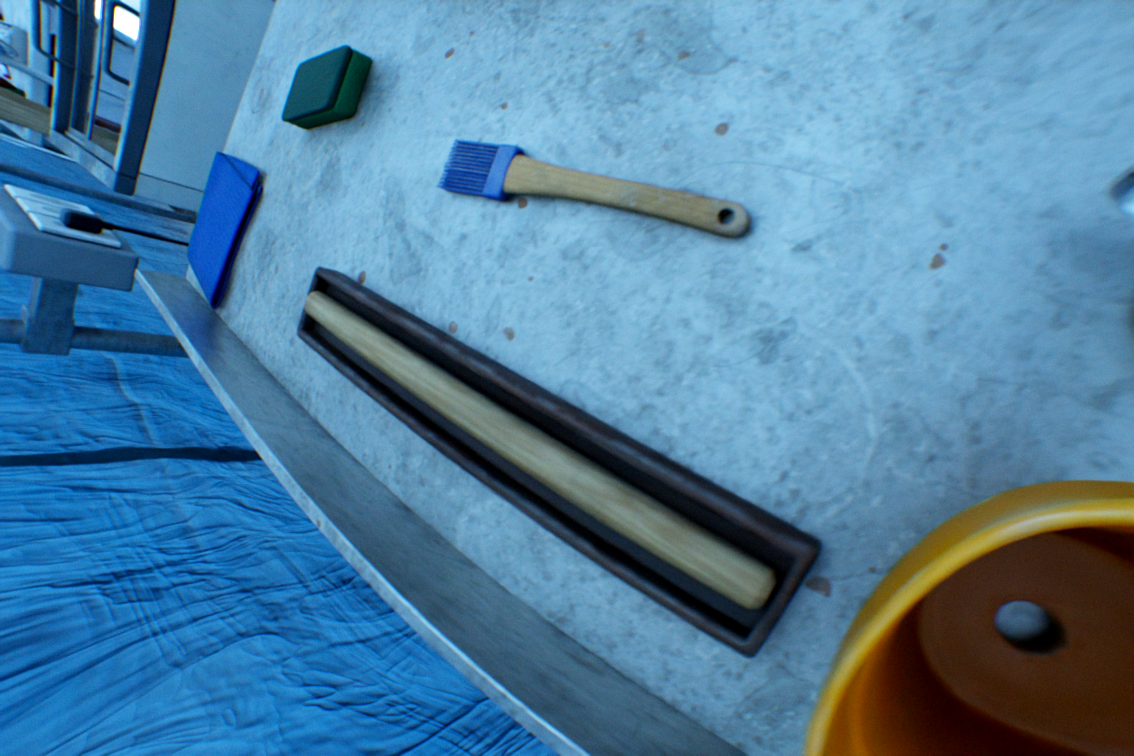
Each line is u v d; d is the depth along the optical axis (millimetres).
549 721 223
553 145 323
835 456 232
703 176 273
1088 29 185
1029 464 186
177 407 863
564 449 280
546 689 245
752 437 254
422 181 383
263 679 463
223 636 496
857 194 231
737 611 242
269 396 433
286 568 638
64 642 423
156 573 518
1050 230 186
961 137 204
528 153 333
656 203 276
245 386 428
